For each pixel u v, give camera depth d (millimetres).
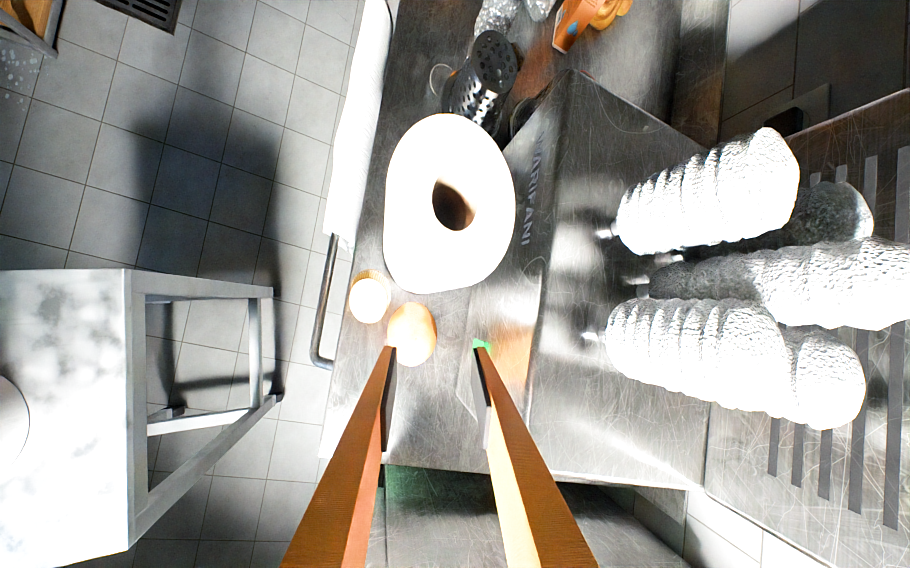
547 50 549
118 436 464
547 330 263
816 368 185
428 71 477
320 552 51
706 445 322
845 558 219
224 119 1146
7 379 428
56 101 999
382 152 452
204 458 670
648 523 551
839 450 230
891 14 366
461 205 292
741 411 294
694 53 615
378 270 445
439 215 361
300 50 1235
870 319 151
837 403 180
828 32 420
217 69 1143
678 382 191
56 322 446
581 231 277
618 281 290
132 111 1060
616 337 234
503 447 77
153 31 1085
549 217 272
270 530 1159
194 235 1107
